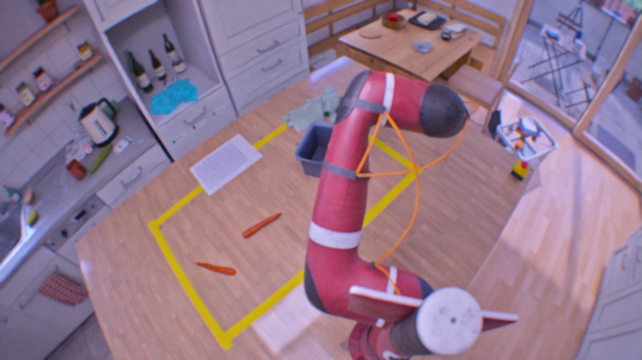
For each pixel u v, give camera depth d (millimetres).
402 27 2076
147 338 810
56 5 804
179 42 1564
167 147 1407
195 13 1107
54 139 1250
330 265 535
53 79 1070
